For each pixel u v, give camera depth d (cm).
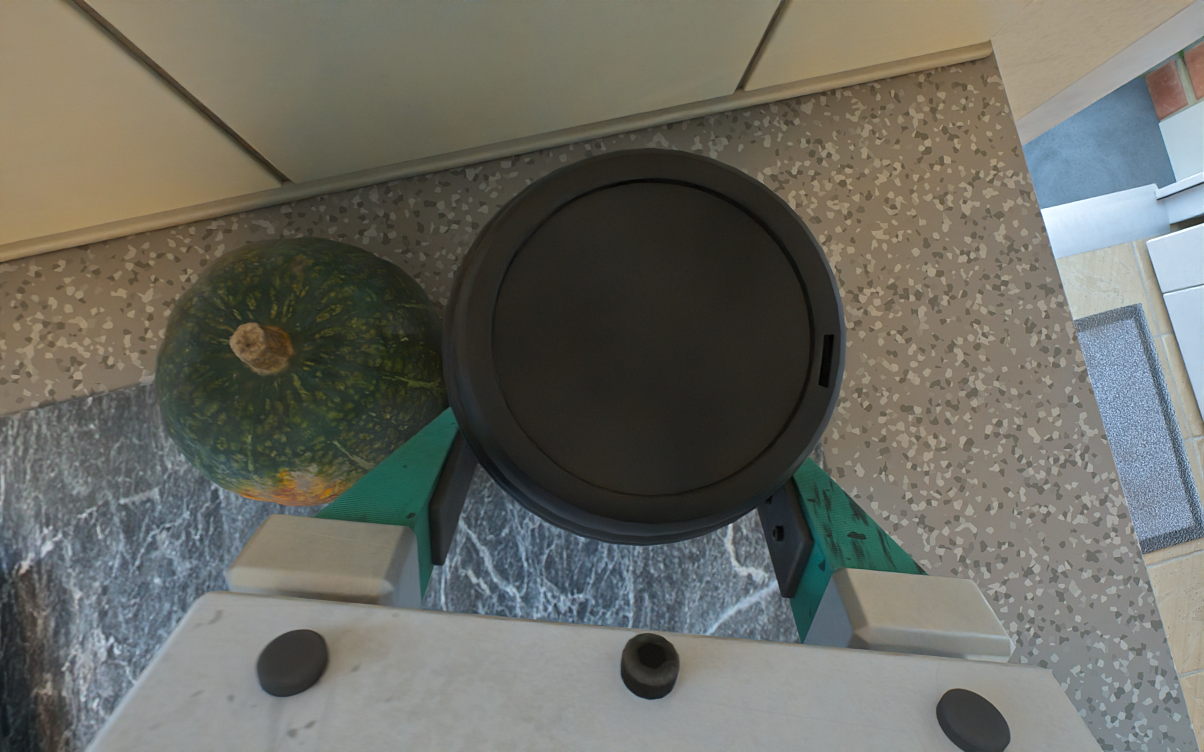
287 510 18.8
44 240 18.8
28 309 19.0
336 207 19.8
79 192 16.9
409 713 5.4
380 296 15.2
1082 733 5.9
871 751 5.6
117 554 18.4
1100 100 119.7
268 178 18.5
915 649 7.4
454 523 10.2
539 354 9.1
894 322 20.5
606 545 19.2
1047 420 20.5
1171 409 114.8
